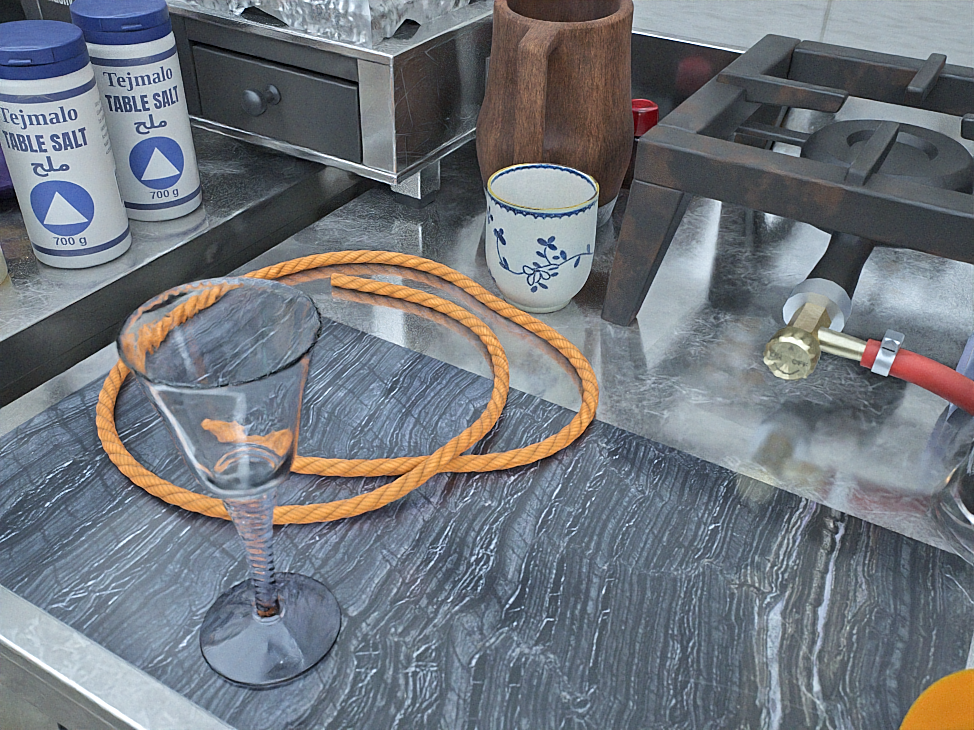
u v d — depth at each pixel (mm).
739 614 469
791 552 503
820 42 778
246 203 834
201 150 923
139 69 728
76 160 689
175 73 755
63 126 673
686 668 442
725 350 658
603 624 461
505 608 468
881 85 746
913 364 551
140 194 784
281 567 486
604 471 551
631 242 645
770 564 496
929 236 545
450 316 680
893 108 790
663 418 595
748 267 754
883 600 479
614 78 725
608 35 701
